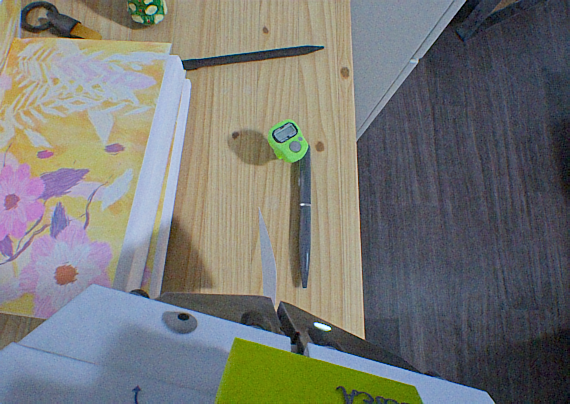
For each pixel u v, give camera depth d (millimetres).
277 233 312
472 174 1279
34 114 241
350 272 313
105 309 62
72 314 58
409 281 1147
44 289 207
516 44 1462
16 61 256
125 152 226
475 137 1320
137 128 230
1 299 209
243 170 322
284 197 321
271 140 296
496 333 1146
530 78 1429
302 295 302
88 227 214
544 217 1279
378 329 1095
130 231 227
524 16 1508
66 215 218
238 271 300
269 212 316
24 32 324
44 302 205
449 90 1356
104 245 209
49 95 243
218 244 303
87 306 61
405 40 499
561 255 1251
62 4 337
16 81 250
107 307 62
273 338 69
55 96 243
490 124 1345
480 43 1436
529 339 1158
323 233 319
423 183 1241
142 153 224
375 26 473
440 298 1148
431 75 1361
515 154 1328
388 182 1223
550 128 1381
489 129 1338
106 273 204
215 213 309
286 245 311
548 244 1254
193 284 292
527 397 1110
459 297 1158
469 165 1286
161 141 246
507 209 1265
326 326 105
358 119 735
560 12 1545
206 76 340
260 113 339
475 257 1201
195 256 298
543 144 1358
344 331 107
